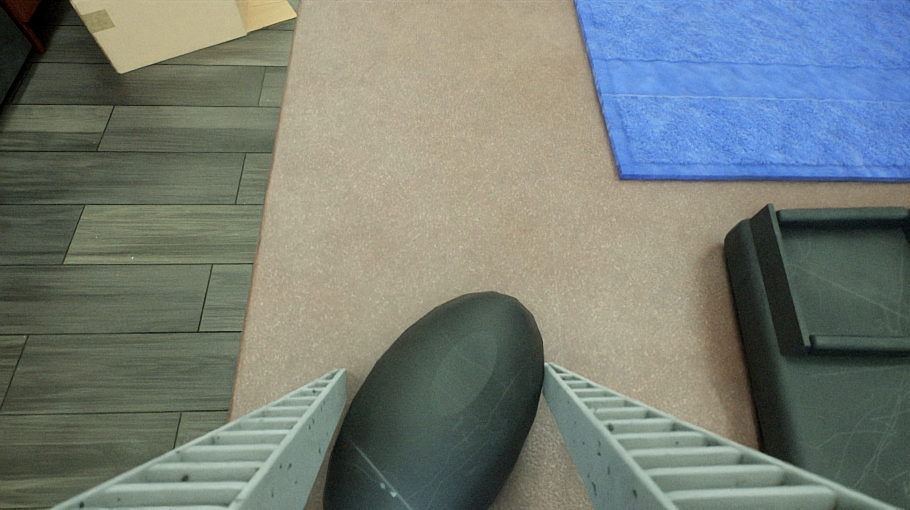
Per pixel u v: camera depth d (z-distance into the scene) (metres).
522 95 0.271
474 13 0.304
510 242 0.225
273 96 1.272
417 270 0.215
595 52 0.287
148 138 1.181
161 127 1.200
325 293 0.207
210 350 0.943
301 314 0.202
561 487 0.176
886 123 0.274
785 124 0.268
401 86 0.269
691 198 0.244
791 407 0.173
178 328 0.960
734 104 0.273
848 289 0.189
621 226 0.233
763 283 0.197
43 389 0.888
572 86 0.278
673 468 0.094
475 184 0.240
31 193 1.087
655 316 0.211
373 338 0.199
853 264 0.193
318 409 0.138
